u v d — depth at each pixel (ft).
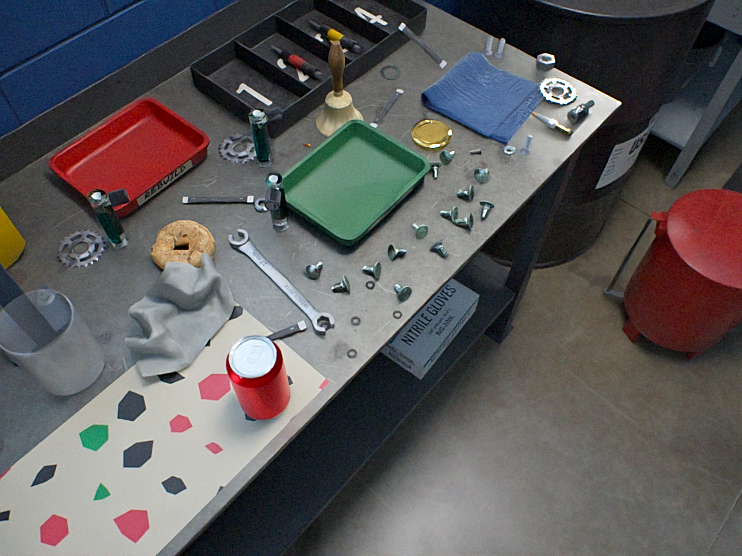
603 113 3.725
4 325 2.865
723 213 5.169
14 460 2.568
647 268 5.519
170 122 3.578
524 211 5.852
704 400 5.756
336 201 3.323
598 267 6.557
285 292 3.002
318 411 2.702
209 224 3.244
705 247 4.993
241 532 4.320
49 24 3.130
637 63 4.493
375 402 4.847
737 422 5.643
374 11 4.231
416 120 3.679
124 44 3.516
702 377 5.882
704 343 5.620
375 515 5.178
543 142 3.589
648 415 5.673
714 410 5.704
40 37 3.132
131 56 3.595
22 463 2.559
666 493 5.295
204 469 2.552
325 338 2.887
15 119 3.277
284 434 2.637
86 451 2.588
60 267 3.090
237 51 3.902
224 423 2.659
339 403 4.840
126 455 2.580
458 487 5.308
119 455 2.580
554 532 5.117
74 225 3.233
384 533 5.102
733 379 5.873
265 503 4.427
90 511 2.458
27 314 2.661
